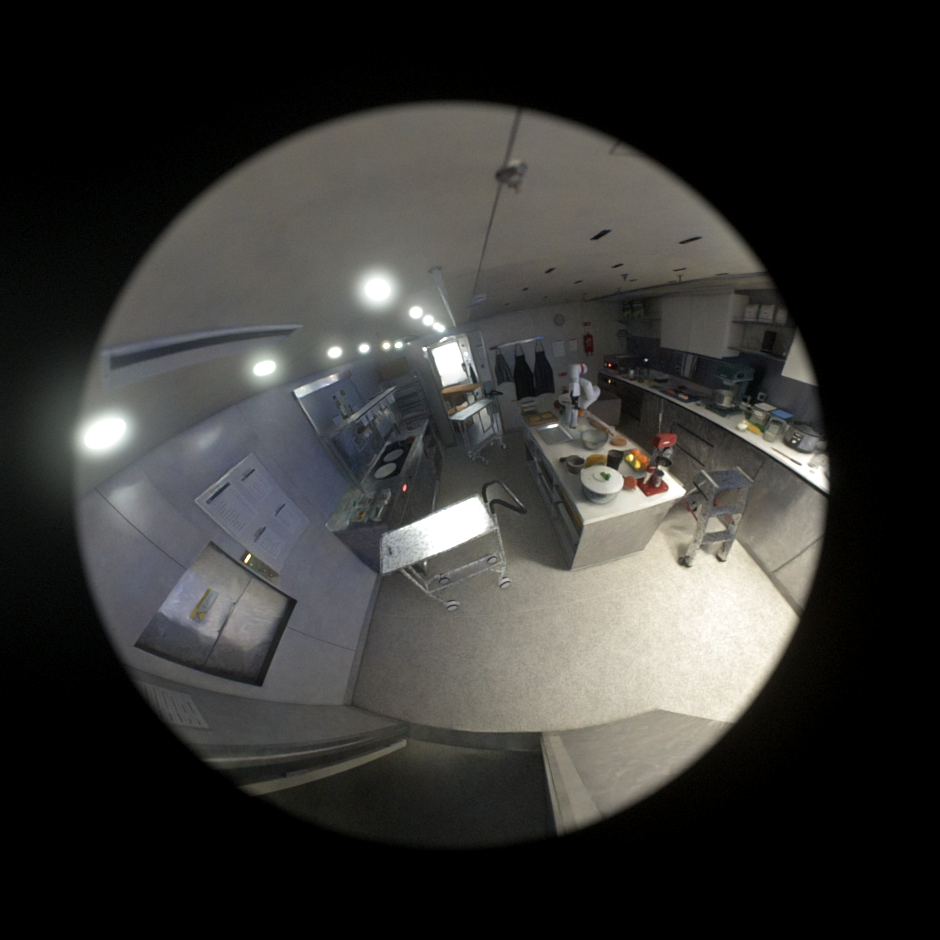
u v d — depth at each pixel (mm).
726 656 455
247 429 984
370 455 2417
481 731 781
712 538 888
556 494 1707
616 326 2331
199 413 585
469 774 558
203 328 216
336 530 1565
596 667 880
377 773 592
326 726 557
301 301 382
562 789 199
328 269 306
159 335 136
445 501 2842
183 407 420
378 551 1704
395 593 1899
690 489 1056
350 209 162
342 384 2094
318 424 1667
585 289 1343
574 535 1410
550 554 1730
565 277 896
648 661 742
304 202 114
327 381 1786
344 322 740
